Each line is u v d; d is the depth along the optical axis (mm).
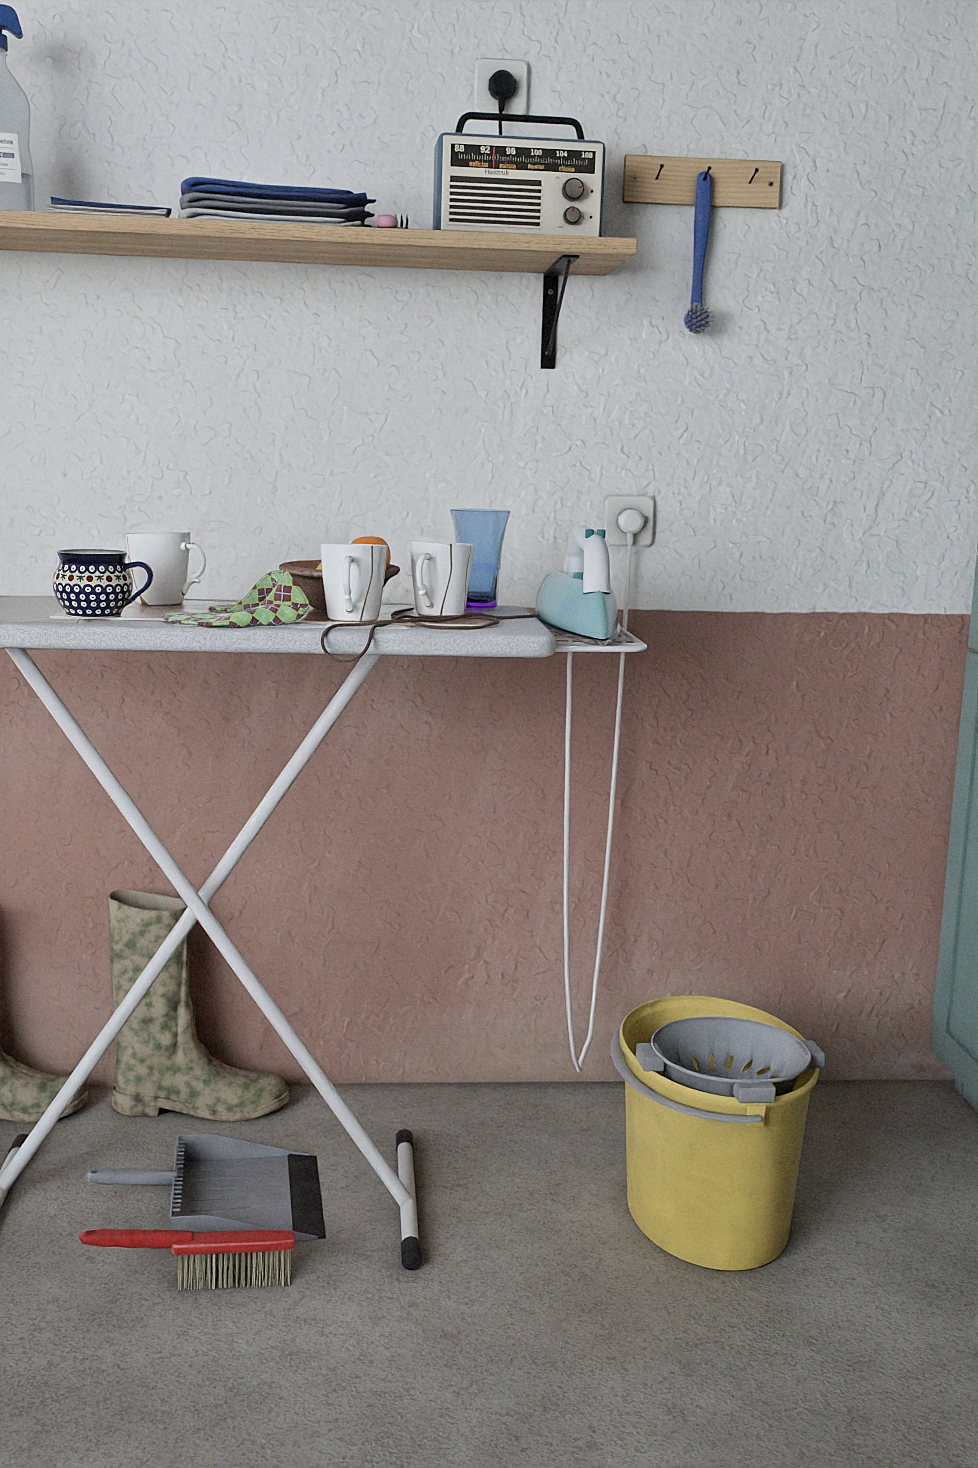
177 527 2328
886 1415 1702
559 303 2182
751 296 2330
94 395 2279
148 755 2396
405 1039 2528
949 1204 2187
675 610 2419
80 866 2423
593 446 2356
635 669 2433
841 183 2308
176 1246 1902
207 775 2410
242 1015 2496
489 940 2505
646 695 2443
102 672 2363
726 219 2304
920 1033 2604
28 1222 2060
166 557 1964
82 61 2186
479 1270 1971
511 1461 1604
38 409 2277
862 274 2337
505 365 2320
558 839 2480
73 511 2311
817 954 2559
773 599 2429
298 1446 1618
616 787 2470
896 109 2293
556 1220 2104
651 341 2331
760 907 2533
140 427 2294
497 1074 2554
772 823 2505
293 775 2025
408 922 2487
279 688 2392
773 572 2420
